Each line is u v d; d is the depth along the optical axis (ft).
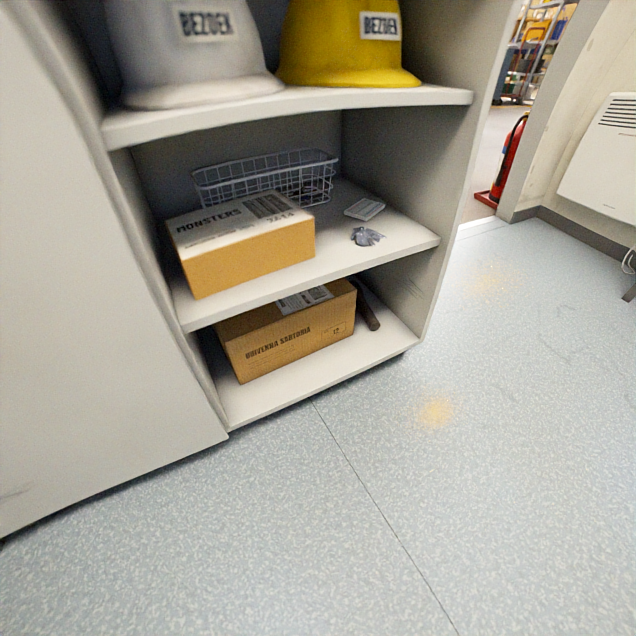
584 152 3.663
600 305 3.277
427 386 2.590
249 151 2.155
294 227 1.542
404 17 1.429
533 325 3.060
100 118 0.881
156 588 1.578
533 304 3.291
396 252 1.790
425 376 2.661
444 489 1.990
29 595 1.565
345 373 2.316
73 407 1.210
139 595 1.553
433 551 1.717
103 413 1.322
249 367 2.166
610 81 3.404
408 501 1.948
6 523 1.471
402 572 1.644
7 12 0.547
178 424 1.648
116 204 0.881
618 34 3.098
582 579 1.574
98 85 1.138
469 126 1.393
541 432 2.232
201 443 1.882
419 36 1.402
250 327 1.978
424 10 1.325
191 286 1.438
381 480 2.060
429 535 1.786
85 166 0.726
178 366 1.379
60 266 0.850
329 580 1.627
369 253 1.768
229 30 0.927
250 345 2.030
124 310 1.067
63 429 1.255
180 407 1.566
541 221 4.772
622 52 3.272
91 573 1.621
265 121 2.056
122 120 0.872
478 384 2.583
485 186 5.772
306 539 1.797
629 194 3.421
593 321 3.089
